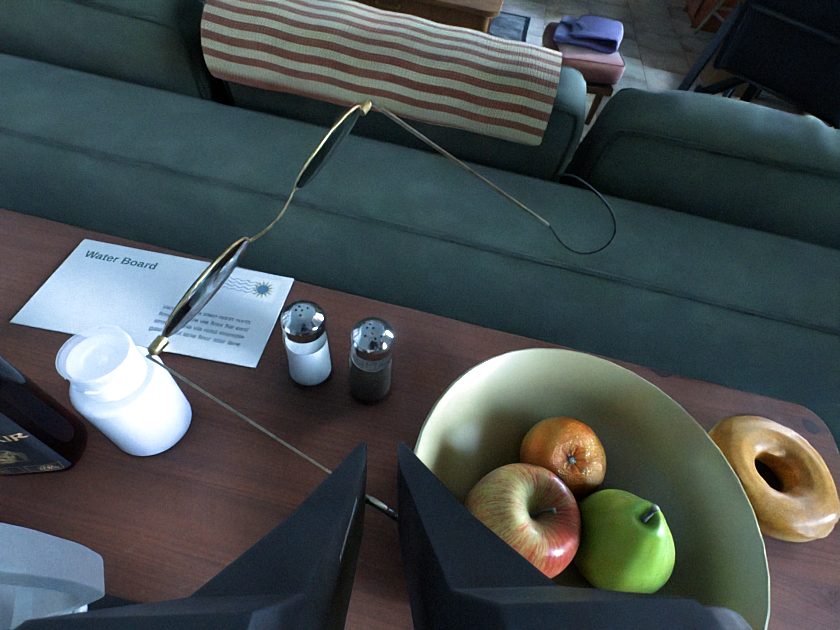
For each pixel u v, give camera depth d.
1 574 0.179
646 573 0.264
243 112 0.552
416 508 0.088
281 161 0.501
